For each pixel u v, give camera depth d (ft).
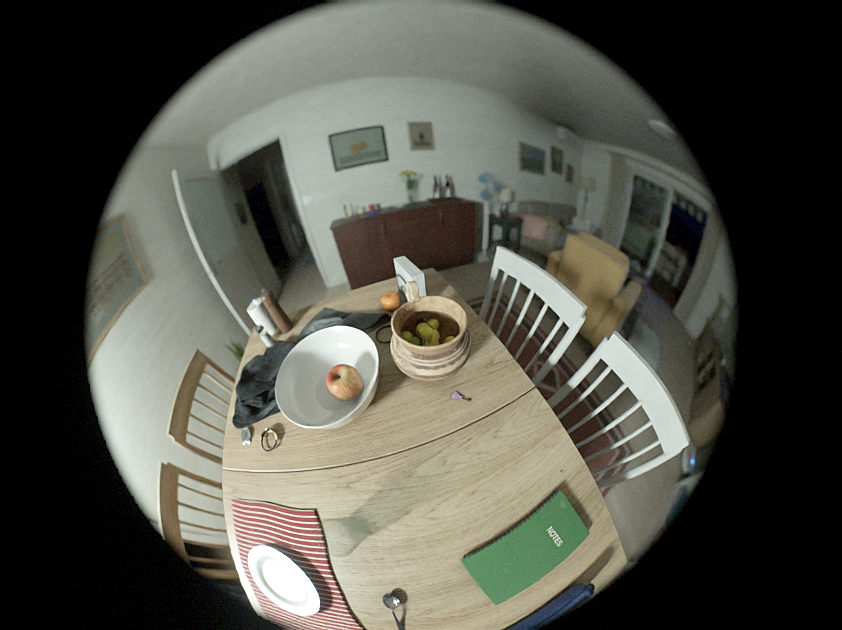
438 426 1.063
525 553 0.321
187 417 0.810
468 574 0.317
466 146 5.258
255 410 1.136
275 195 8.772
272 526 0.482
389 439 1.031
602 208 6.565
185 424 0.735
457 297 1.980
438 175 5.948
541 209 7.078
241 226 5.024
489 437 0.954
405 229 5.733
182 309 2.157
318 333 1.430
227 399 3.135
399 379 1.353
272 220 18.311
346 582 0.273
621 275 2.097
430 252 6.575
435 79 2.826
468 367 1.352
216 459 0.896
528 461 0.779
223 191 3.202
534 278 1.586
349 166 4.802
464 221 6.126
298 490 0.745
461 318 1.143
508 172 6.347
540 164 6.142
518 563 0.281
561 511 0.443
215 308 3.509
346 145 4.250
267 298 1.574
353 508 0.698
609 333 2.701
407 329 1.464
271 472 0.827
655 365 1.679
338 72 1.727
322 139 3.816
